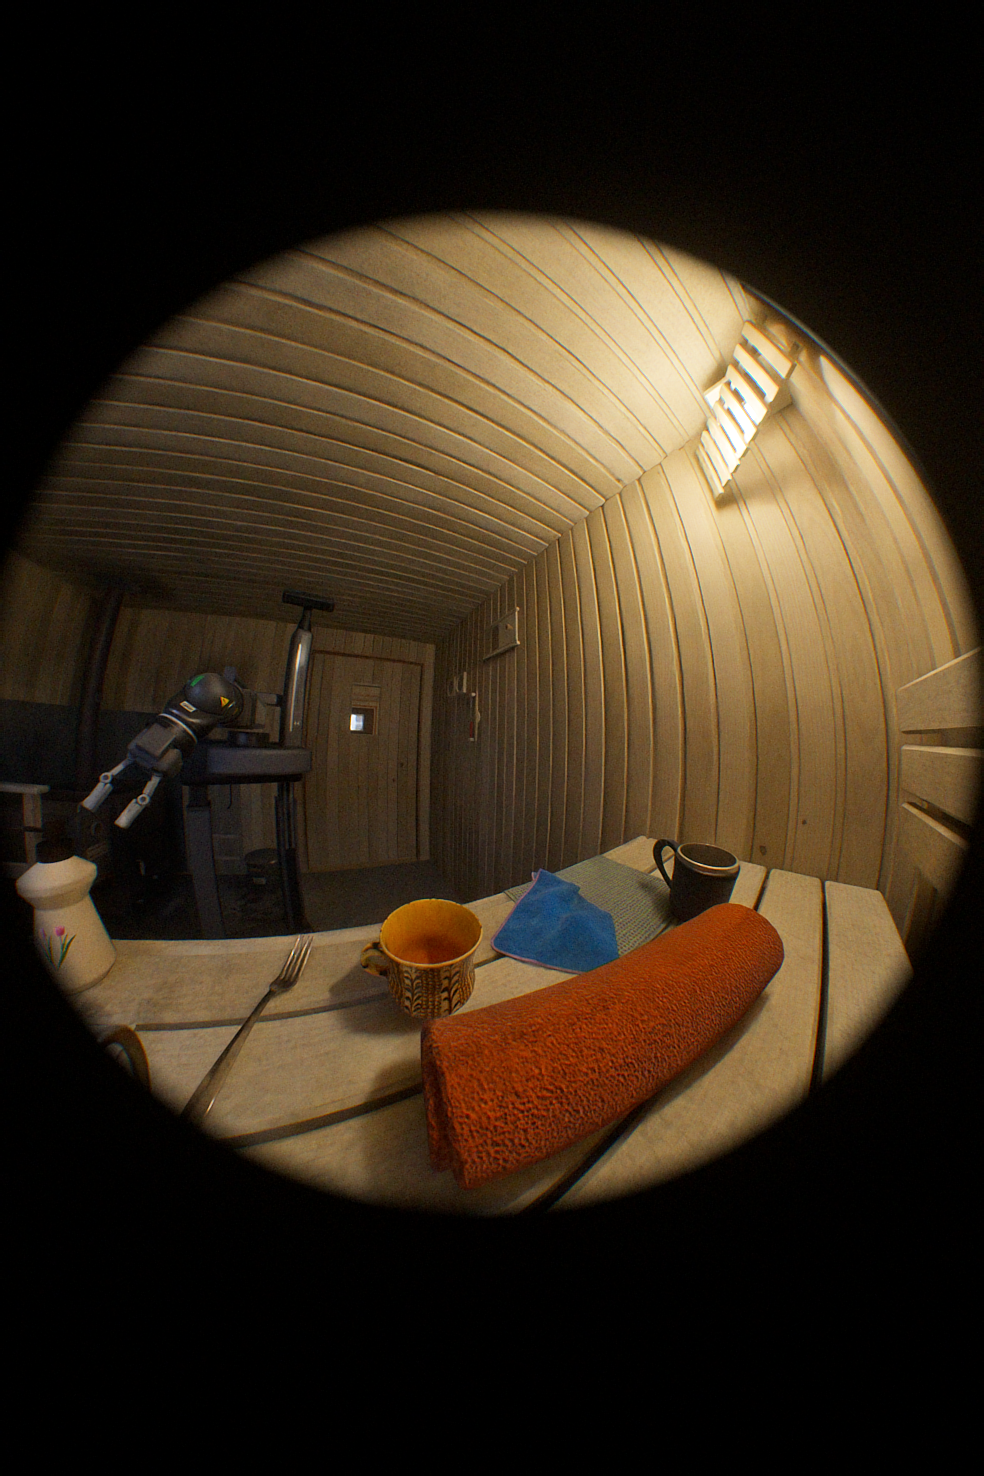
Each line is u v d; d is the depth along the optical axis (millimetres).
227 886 1338
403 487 779
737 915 182
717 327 216
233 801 1577
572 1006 125
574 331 300
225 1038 105
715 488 438
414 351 353
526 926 314
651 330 267
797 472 299
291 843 936
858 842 240
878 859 207
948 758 93
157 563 882
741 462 396
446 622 2021
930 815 118
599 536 838
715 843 479
